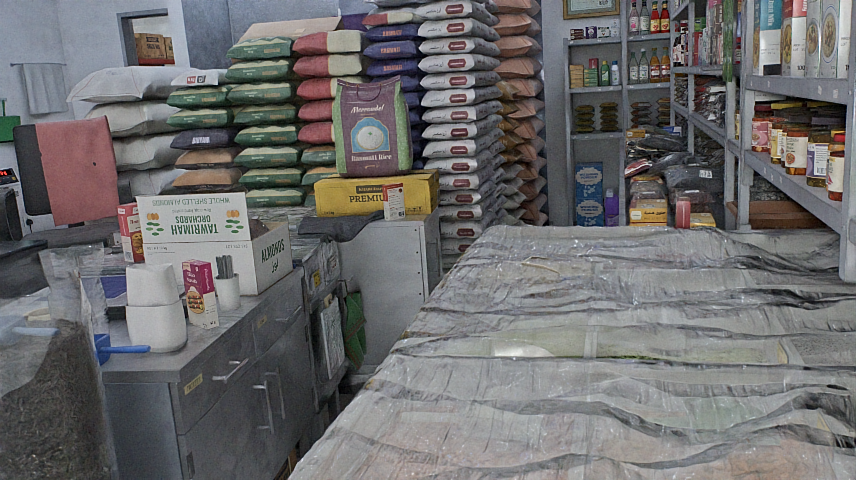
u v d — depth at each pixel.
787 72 1.475
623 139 4.864
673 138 3.644
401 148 2.982
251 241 2.092
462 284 1.655
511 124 4.369
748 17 1.843
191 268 1.841
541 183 5.396
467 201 3.289
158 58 8.601
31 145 3.794
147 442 1.637
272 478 2.133
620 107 5.523
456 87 3.207
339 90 3.005
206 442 1.728
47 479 1.354
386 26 3.246
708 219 2.101
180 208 2.111
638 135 4.209
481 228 3.254
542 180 5.488
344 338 2.850
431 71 3.185
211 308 1.854
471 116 3.176
